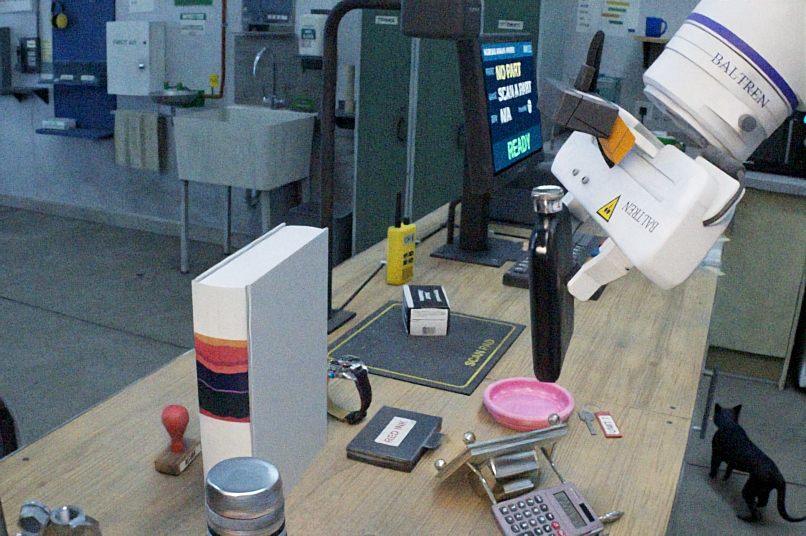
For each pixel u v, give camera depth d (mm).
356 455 976
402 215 3976
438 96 3738
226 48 4678
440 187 3857
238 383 760
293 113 4448
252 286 746
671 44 532
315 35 4278
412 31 1157
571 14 3847
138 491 886
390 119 3866
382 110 3869
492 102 1578
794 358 3647
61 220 5460
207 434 788
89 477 904
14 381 3116
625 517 877
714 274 1748
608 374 1241
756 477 2368
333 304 1488
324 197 1328
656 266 480
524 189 2038
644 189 519
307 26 4282
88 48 5092
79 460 937
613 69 3839
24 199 5702
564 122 520
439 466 927
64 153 5435
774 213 3145
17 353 3371
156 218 5221
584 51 3872
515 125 1715
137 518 837
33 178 5632
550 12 3532
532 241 526
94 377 3208
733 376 3450
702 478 2653
